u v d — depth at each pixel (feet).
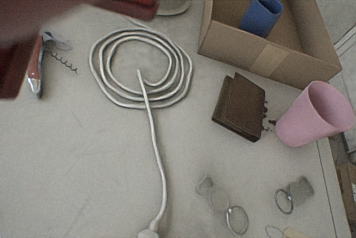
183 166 0.937
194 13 1.544
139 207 0.806
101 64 1.071
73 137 0.870
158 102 1.070
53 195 0.749
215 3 1.655
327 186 1.091
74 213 0.740
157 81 1.136
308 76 1.326
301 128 0.999
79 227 0.723
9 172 0.748
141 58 1.187
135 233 0.760
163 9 1.397
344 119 0.986
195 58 1.305
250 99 1.133
